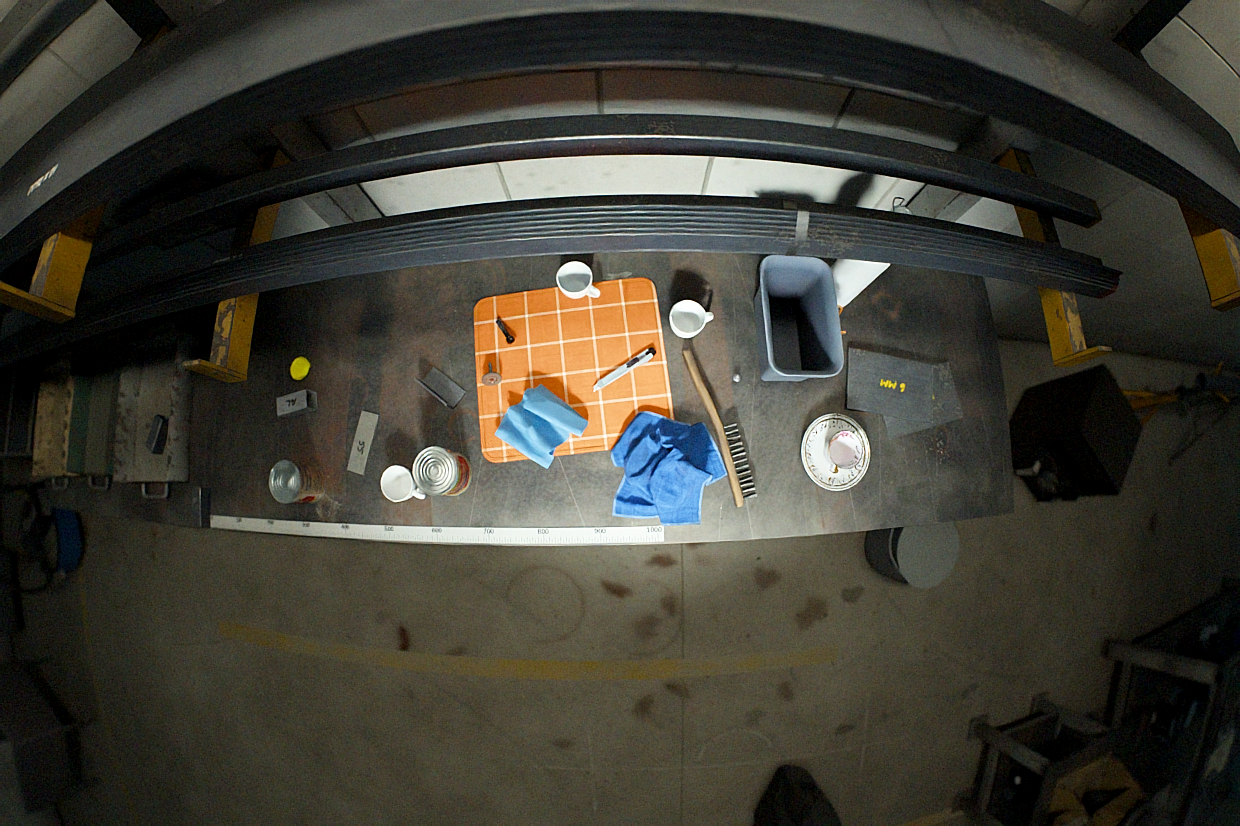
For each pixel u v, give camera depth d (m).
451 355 0.907
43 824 1.181
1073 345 0.513
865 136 0.505
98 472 0.884
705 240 0.499
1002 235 0.505
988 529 1.710
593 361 0.900
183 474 0.864
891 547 1.494
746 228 0.483
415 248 0.489
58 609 1.669
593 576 1.714
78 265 0.263
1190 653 1.310
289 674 1.663
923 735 1.607
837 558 1.710
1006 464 0.871
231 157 0.646
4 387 1.081
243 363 0.557
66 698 1.589
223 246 0.940
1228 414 1.749
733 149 0.523
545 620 1.696
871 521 0.862
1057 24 0.196
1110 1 0.240
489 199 0.956
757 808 1.564
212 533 1.736
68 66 0.272
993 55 0.185
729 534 0.863
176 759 1.581
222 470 0.885
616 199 0.508
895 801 1.568
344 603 1.703
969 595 1.679
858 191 0.905
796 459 0.878
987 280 1.255
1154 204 0.639
